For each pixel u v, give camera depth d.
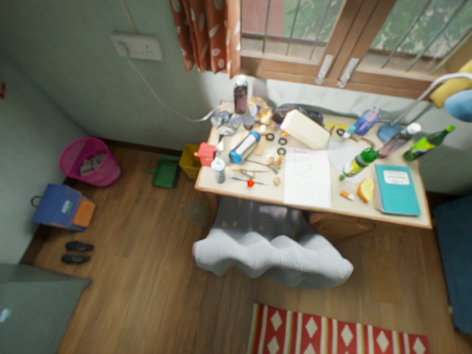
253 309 1.355
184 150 1.540
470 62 0.694
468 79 0.702
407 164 0.948
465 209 1.356
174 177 1.741
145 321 1.330
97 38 0.914
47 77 1.201
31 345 1.010
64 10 0.824
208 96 1.115
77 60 1.047
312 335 1.299
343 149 0.975
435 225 1.593
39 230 1.466
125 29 0.854
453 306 1.320
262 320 1.330
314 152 0.971
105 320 1.330
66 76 1.166
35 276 1.098
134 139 1.689
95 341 1.283
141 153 1.842
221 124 0.996
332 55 0.793
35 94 1.290
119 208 1.636
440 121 0.985
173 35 0.843
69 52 1.010
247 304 1.373
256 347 1.272
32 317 0.993
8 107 1.160
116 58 0.995
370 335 1.298
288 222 1.112
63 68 1.114
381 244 1.534
